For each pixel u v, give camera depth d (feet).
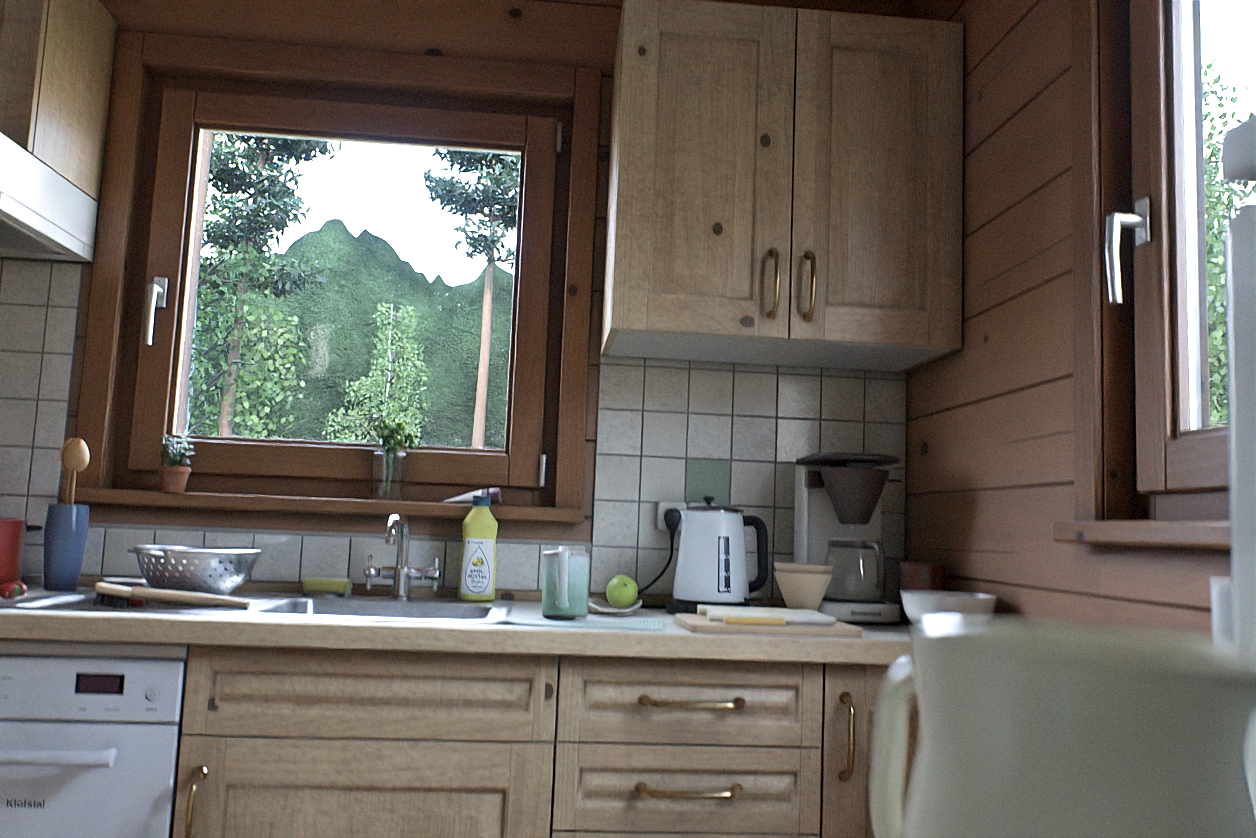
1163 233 4.881
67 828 5.307
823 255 6.863
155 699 5.401
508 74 7.872
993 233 6.522
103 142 7.514
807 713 5.712
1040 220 5.900
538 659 5.608
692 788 5.614
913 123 7.036
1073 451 5.404
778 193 6.880
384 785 5.467
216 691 5.462
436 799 5.501
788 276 6.824
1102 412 5.142
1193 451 4.554
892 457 6.820
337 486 7.629
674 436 7.714
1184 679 0.828
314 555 7.381
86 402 7.325
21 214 6.416
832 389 7.867
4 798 5.295
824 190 6.912
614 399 7.702
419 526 7.498
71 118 7.003
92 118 7.318
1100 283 5.205
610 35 8.036
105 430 7.322
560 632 5.523
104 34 7.442
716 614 5.839
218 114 7.777
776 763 5.667
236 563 6.241
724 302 6.766
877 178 6.960
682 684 5.682
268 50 7.719
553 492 7.771
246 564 6.328
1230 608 1.356
